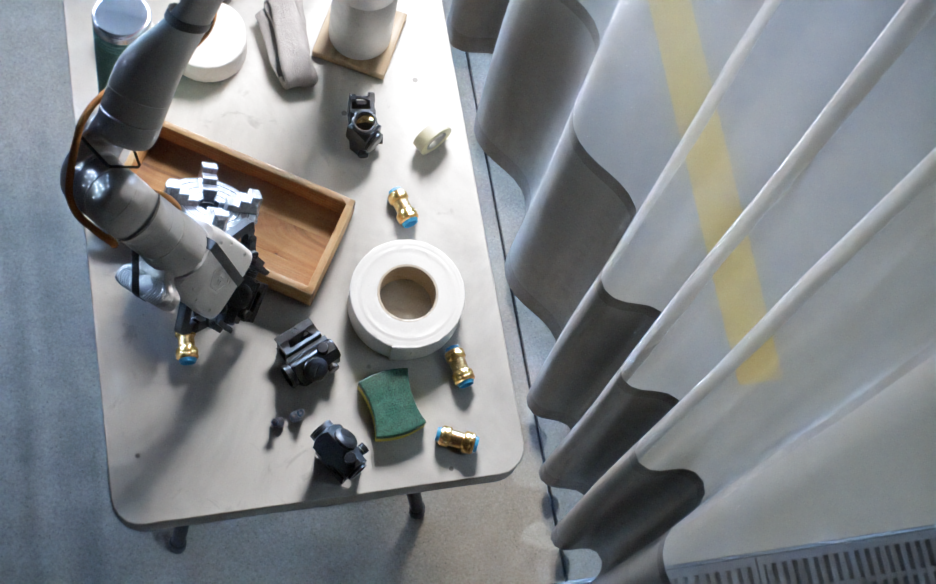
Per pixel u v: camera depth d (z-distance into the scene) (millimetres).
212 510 1959
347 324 2067
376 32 2119
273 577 2670
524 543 2748
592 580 2741
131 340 2021
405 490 2015
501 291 2906
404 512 2739
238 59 2135
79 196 1643
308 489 1984
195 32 1575
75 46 2154
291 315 2061
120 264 2054
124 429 1979
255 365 2031
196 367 2020
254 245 1929
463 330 2085
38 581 2617
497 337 2088
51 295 2790
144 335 2025
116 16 1925
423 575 2705
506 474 2035
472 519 2750
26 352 2749
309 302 2049
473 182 2162
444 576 2709
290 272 2070
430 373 2058
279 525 2702
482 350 2079
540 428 2825
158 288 1781
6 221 2827
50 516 2656
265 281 2043
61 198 2856
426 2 2251
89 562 2639
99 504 2674
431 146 2155
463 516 2750
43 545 2638
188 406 2000
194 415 1997
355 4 2045
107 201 1623
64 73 2942
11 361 2740
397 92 2195
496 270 2920
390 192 2119
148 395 1999
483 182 2979
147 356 2016
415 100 2194
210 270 1840
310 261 2079
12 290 2784
